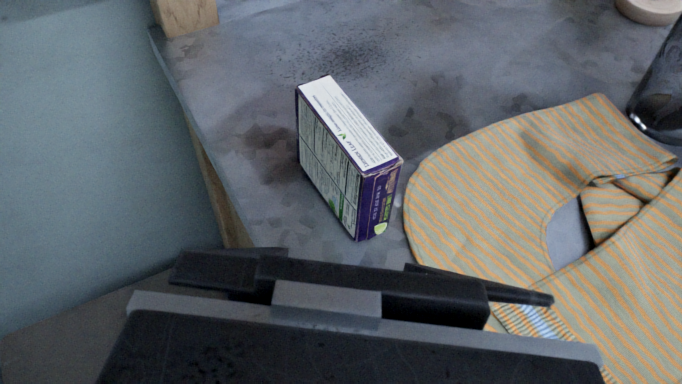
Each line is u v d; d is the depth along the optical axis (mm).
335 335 99
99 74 526
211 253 113
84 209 654
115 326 728
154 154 646
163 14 434
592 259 307
